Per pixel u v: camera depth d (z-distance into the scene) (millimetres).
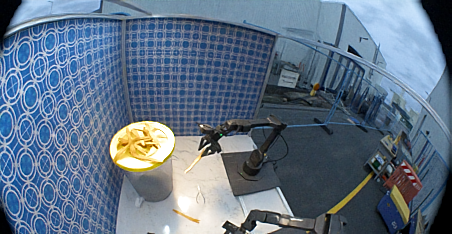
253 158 969
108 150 627
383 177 2119
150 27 703
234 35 862
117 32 588
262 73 1078
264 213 456
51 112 214
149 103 1006
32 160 121
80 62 334
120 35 639
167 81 948
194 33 801
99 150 528
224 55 935
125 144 562
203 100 1105
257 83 1123
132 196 716
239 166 1039
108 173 594
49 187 168
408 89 168
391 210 978
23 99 91
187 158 1066
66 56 243
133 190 751
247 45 922
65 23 177
